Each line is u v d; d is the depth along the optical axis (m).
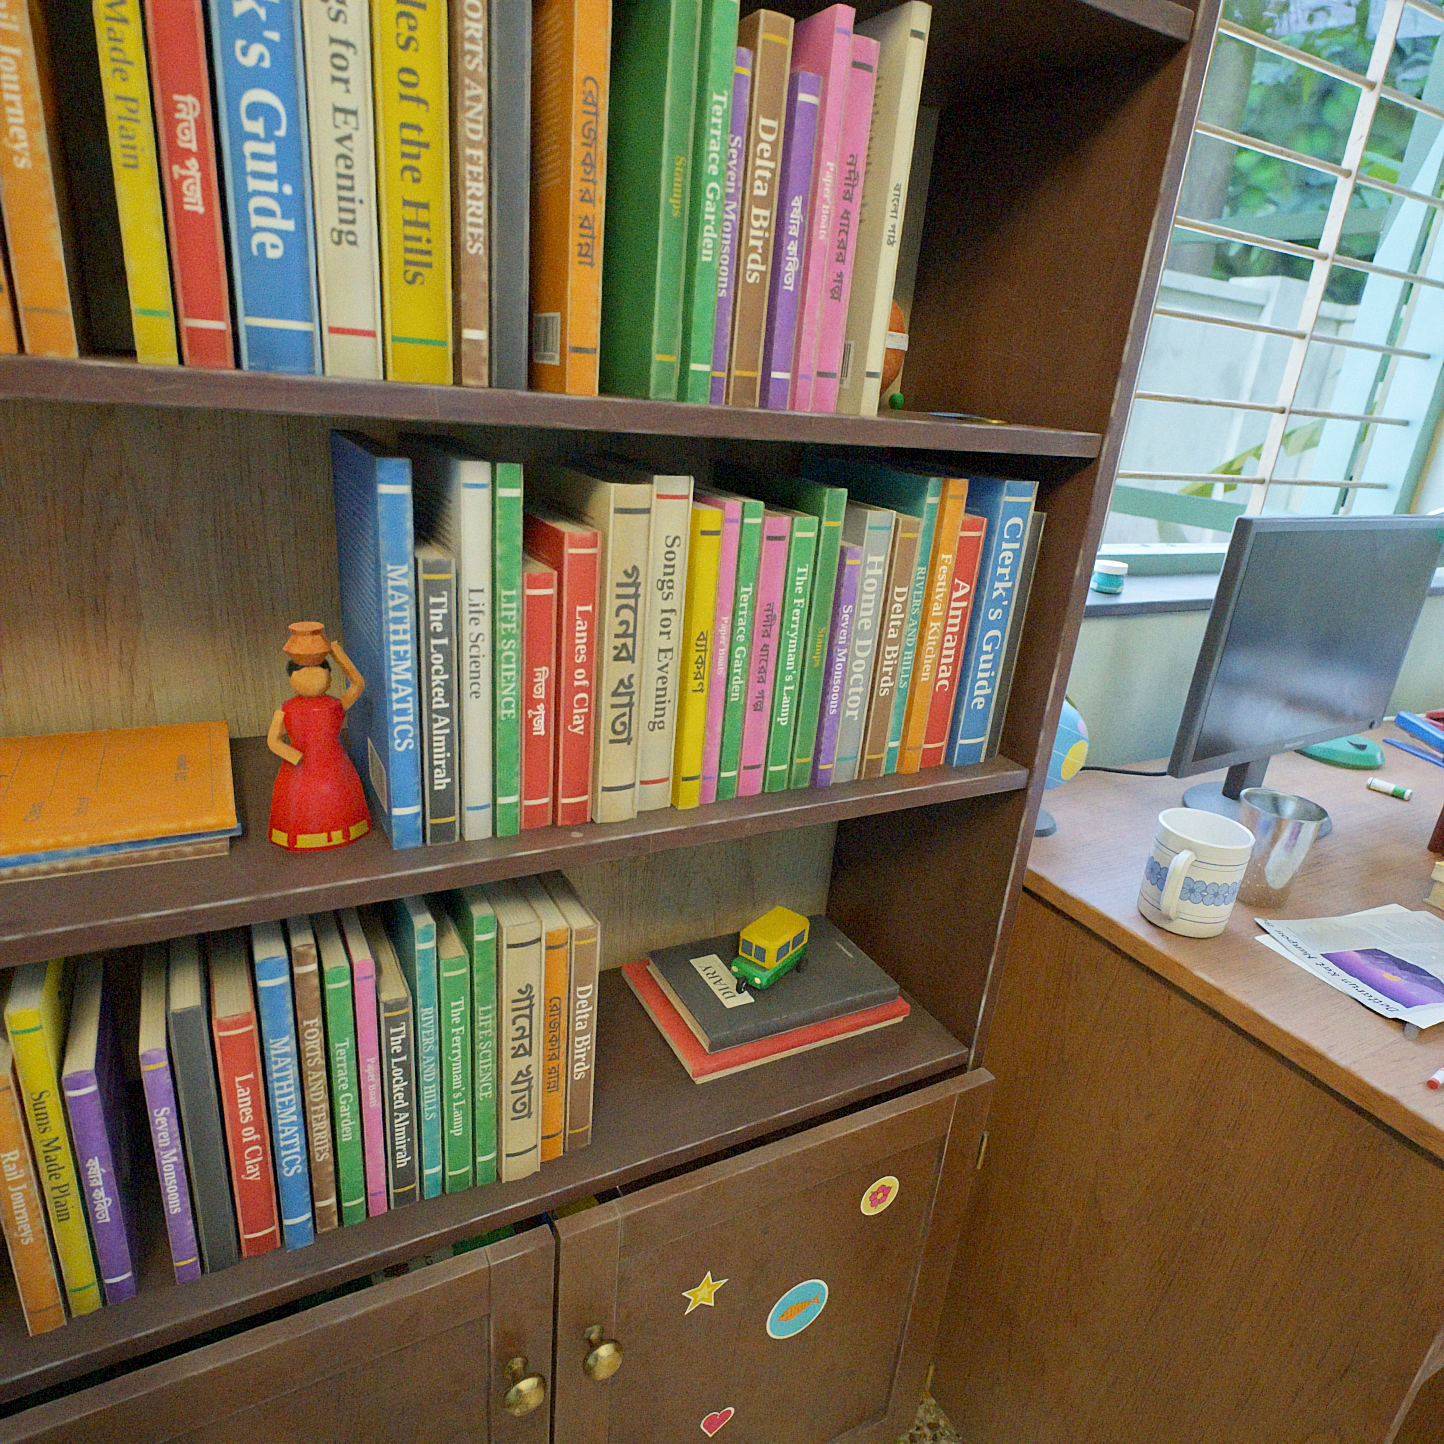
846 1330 0.970
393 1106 0.666
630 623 0.610
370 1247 0.668
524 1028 0.685
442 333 0.508
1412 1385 0.689
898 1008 0.947
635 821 0.662
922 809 0.953
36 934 0.486
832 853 1.100
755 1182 0.801
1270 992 0.779
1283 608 0.968
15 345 0.420
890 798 0.750
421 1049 0.661
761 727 0.702
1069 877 0.939
